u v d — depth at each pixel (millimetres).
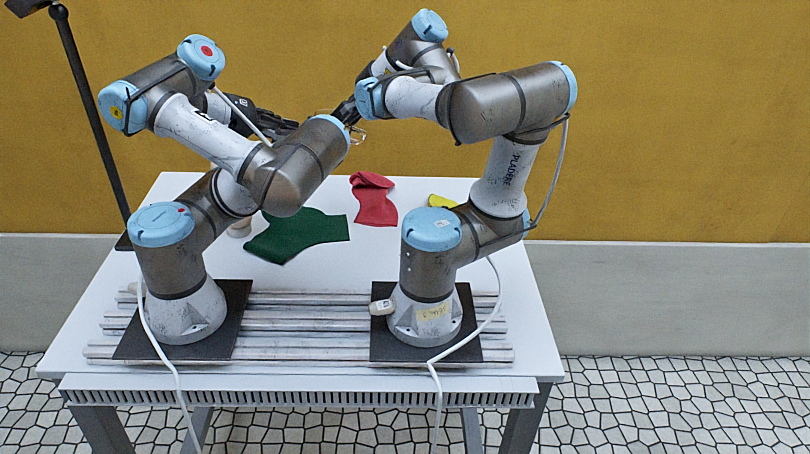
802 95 1430
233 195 827
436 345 863
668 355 2050
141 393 835
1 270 1732
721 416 1850
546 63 698
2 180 1545
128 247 1074
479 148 1510
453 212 827
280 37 1313
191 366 861
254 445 1710
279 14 1280
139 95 651
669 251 1733
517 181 771
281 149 695
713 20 1307
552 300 1859
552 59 1359
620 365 2012
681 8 1289
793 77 1399
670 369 2005
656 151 1526
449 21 1297
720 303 1883
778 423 1835
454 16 1290
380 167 1541
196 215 814
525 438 1000
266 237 1118
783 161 1553
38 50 1322
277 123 941
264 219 1181
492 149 766
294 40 1318
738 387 1949
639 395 1908
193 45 732
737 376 1989
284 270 1050
